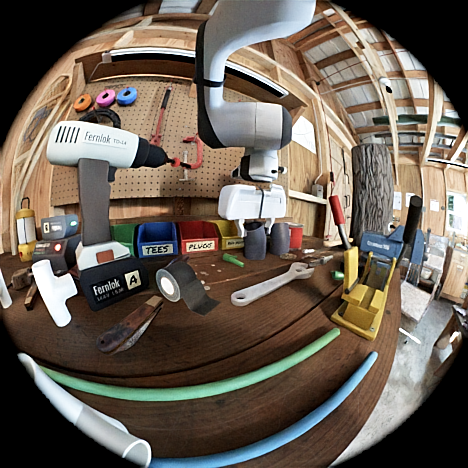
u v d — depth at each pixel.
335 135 1.147
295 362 0.081
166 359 0.084
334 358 0.079
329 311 0.152
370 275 0.179
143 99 0.319
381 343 0.070
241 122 0.185
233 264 0.328
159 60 0.210
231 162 0.587
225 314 0.160
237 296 0.197
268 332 0.130
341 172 1.390
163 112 0.366
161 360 0.081
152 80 0.296
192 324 0.137
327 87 1.146
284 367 0.077
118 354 0.068
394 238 0.236
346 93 1.071
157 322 0.128
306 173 1.010
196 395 0.051
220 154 0.554
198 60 0.081
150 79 0.289
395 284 0.170
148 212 0.536
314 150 1.035
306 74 0.813
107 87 0.193
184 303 0.174
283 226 0.397
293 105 0.576
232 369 0.084
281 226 0.397
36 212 0.181
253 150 0.274
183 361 0.086
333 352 0.087
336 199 0.149
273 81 0.406
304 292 0.207
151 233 0.462
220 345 0.111
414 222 0.082
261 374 0.072
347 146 1.312
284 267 0.314
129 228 0.416
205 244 0.409
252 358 0.097
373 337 0.079
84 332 0.068
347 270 0.126
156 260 0.316
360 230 0.535
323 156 1.033
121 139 0.121
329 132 1.130
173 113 0.408
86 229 0.112
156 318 0.134
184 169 0.483
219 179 0.576
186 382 0.066
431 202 0.837
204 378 0.073
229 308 0.172
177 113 0.416
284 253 0.399
